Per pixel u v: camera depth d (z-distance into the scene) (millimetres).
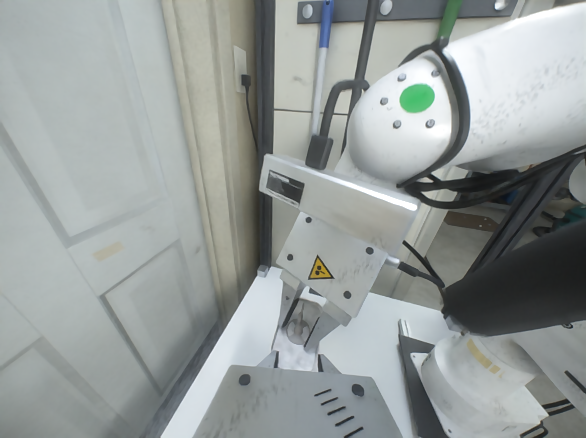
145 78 454
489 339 294
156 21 454
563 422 896
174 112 544
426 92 109
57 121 334
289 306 199
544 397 974
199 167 632
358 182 103
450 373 349
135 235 502
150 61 458
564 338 219
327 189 101
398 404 385
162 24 468
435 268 1759
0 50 270
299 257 180
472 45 108
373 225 91
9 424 347
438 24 471
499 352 283
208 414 83
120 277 486
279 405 89
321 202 104
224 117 567
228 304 968
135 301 540
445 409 348
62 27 319
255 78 710
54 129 332
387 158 126
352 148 145
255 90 726
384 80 124
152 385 659
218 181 649
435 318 554
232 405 88
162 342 668
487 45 106
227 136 592
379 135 120
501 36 105
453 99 106
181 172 606
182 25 472
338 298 158
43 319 362
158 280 602
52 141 332
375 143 124
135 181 479
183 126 581
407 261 784
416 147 116
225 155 616
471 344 321
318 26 536
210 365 423
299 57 580
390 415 87
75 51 339
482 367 305
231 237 752
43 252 346
